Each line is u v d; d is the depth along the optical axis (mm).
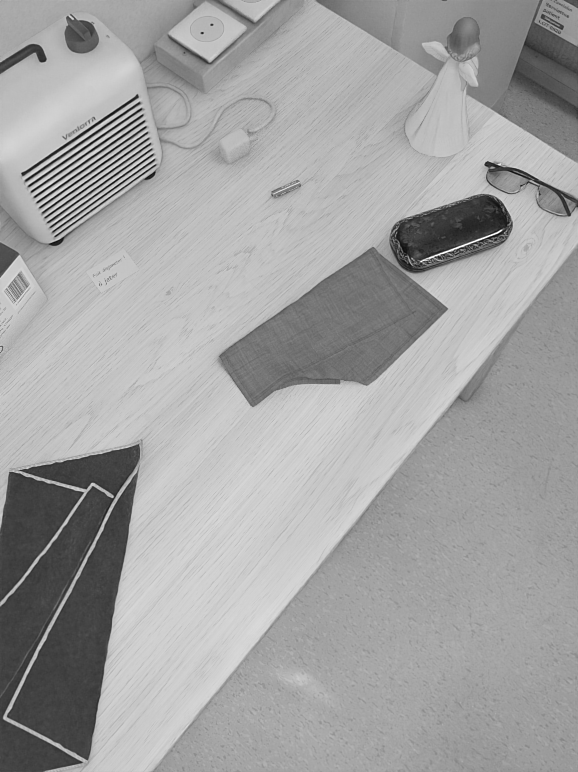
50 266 1035
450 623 1581
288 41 1176
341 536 902
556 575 1614
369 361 978
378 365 977
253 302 1014
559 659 1553
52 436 948
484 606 1593
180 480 927
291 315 992
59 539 896
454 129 1063
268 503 916
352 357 979
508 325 999
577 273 1876
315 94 1139
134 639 861
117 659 853
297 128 1116
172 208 1068
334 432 948
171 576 886
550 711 1518
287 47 1172
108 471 929
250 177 1085
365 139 1108
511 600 1597
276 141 1108
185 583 883
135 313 1009
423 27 1292
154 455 939
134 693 840
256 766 1486
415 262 997
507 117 2049
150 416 957
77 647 854
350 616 1587
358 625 1581
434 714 1518
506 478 1691
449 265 1032
